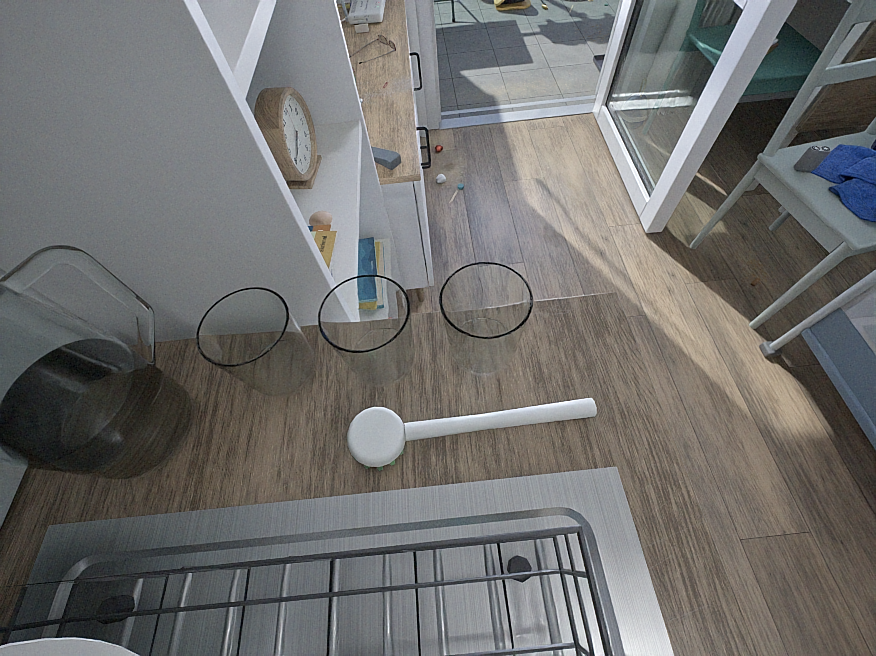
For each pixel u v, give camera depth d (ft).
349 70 2.388
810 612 3.212
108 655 0.709
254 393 1.312
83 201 1.030
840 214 3.454
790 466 3.788
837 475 3.721
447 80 7.737
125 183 0.996
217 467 1.193
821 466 3.770
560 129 6.712
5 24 0.697
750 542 3.491
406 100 3.808
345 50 2.293
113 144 0.906
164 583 1.055
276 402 1.290
